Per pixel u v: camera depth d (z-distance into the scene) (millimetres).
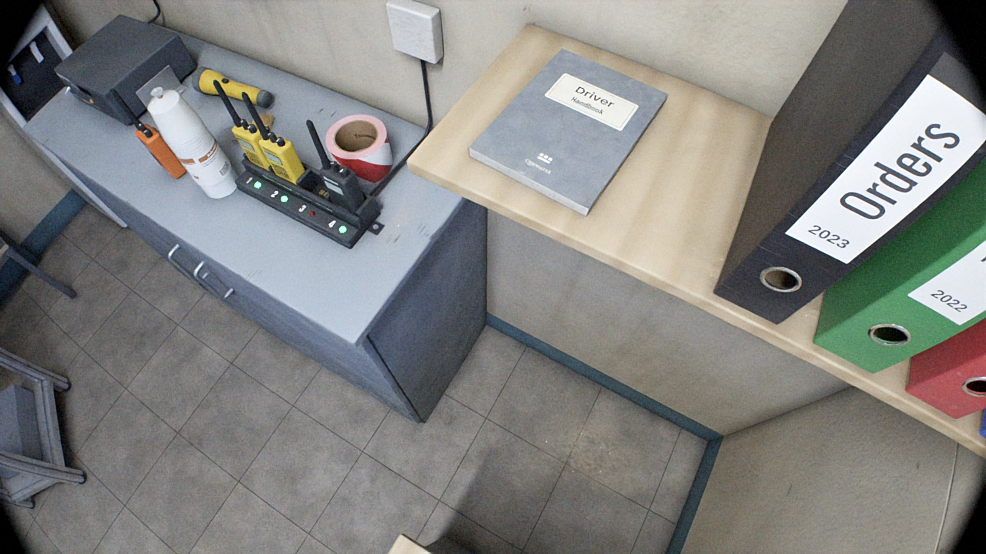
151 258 1826
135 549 1337
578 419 1557
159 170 890
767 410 1150
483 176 500
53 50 1345
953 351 347
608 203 485
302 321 931
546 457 1501
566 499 1443
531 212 479
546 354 1639
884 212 275
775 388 1048
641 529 1402
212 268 1030
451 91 819
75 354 1631
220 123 947
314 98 978
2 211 1587
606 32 581
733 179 502
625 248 460
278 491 1441
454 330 1315
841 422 859
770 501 967
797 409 1058
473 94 557
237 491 1436
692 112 549
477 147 500
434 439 1523
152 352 1643
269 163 822
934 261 281
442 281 1014
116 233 1882
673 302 991
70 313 1709
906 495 594
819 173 288
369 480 1463
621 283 1036
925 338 332
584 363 1526
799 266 353
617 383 1518
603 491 1454
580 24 590
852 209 287
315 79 998
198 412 1548
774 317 417
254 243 811
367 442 1516
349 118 851
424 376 1253
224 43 1058
